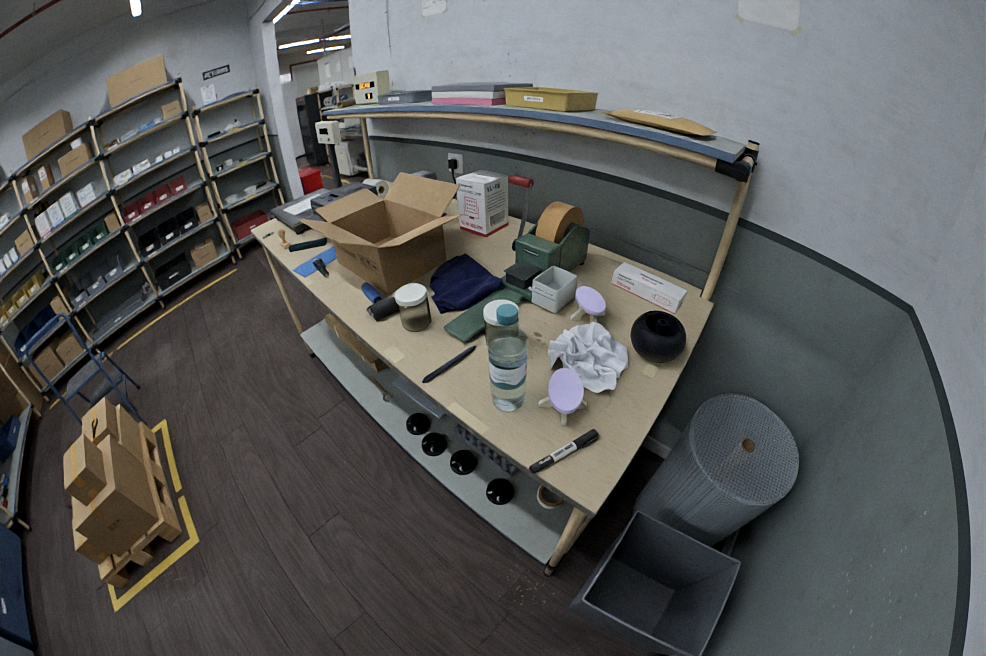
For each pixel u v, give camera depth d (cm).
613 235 108.0
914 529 25.7
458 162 132.5
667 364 72.5
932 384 36.5
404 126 141.8
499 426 61.2
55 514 64.9
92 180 138.3
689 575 88.7
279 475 131.3
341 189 119.8
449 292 88.4
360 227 105.1
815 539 55.5
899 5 20.0
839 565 40.6
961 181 29.7
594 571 97.7
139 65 114.3
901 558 25.0
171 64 154.0
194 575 84.7
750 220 76.7
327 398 167.6
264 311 223.3
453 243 112.6
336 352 165.7
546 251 84.7
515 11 81.3
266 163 291.1
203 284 256.6
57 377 129.9
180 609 70.2
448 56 105.9
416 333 79.4
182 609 70.6
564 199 112.6
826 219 61.9
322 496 126.9
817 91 47.8
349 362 160.8
